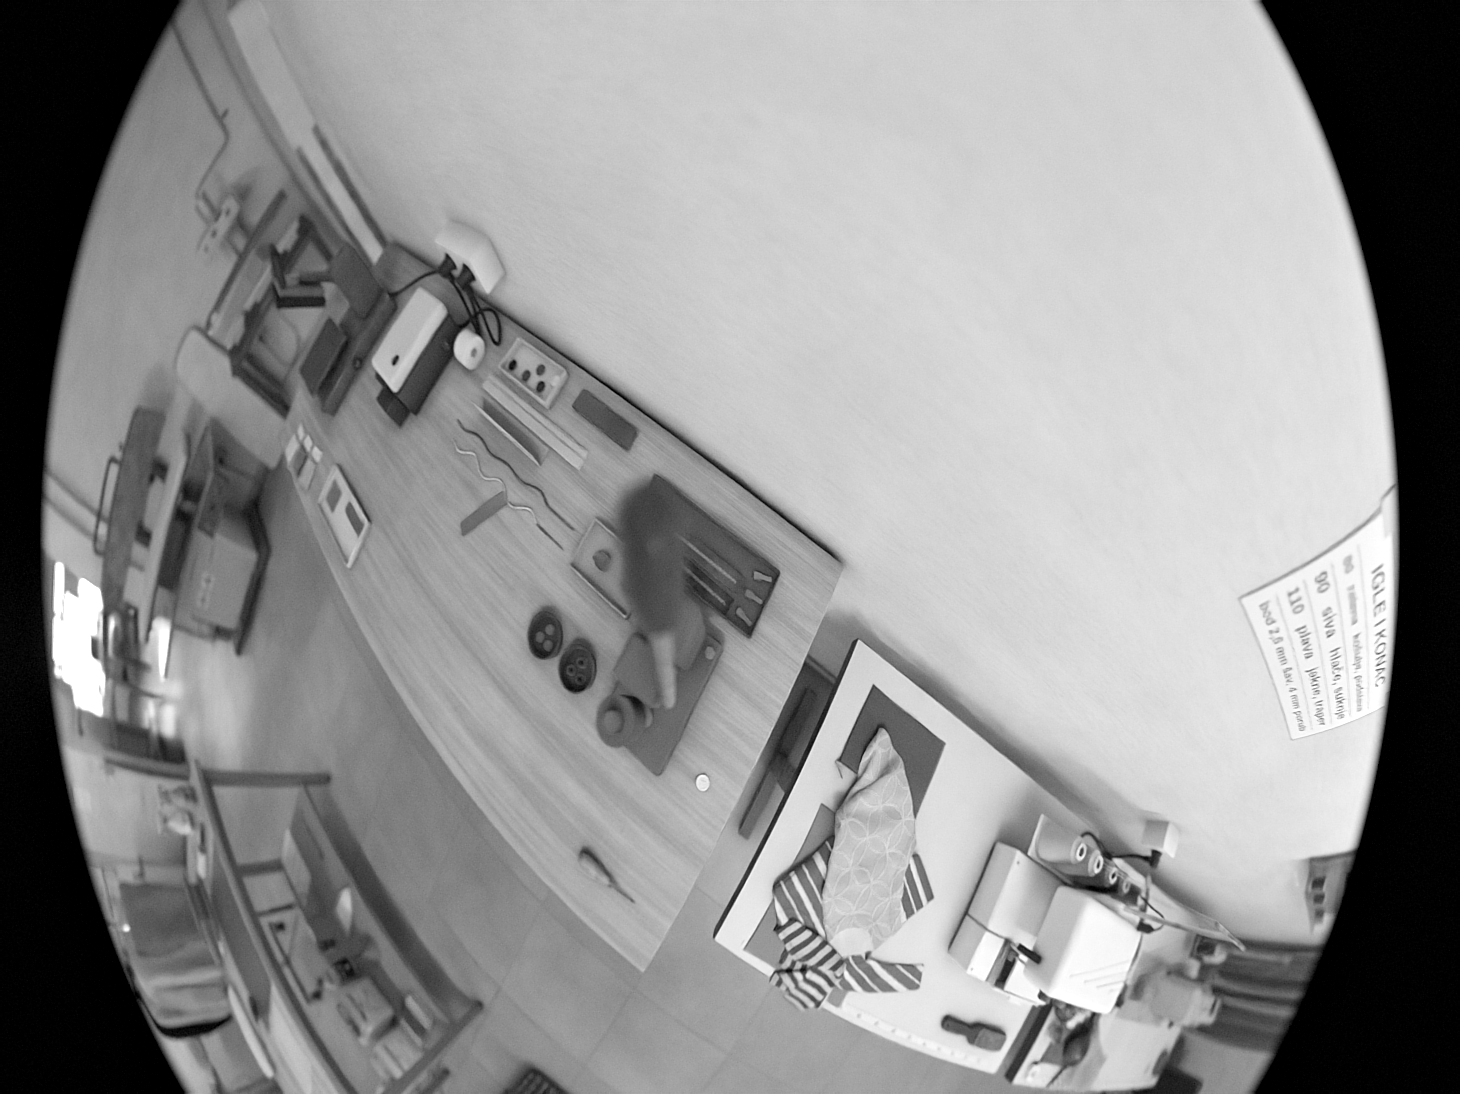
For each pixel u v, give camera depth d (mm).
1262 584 127
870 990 616
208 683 1432
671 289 451
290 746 1397
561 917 1298
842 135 214
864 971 627
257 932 482
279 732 1409
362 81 370
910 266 255
